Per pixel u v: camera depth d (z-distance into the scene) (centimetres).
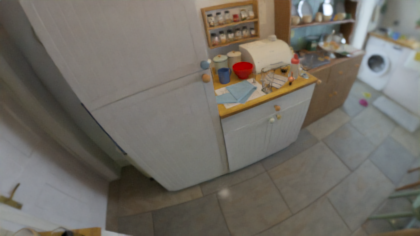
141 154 83.3
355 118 149.2
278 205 106.8
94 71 48.5
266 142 116.0
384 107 144.2
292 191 112.6
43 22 31.4
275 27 116.8
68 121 107.0
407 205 62.0
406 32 122.2
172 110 70.9
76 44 40.5
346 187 97.3
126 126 68.3
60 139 99.8
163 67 57.1
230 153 108.3
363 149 116.7
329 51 117.0
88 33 40.2
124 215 119.8
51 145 91.0
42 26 31.9
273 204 108.7
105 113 60.4
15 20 53.3
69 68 44.0
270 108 90.7
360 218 73.8
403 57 116.7
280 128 110.1
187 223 110.0
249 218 104.6
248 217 105.4
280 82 91.0
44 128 87.3
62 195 83.1
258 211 107.4
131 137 73.3
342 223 77.3
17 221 36.6
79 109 110.0
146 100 63.5
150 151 84.0
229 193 126.0
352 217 77.2
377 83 170.2
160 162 92.9
